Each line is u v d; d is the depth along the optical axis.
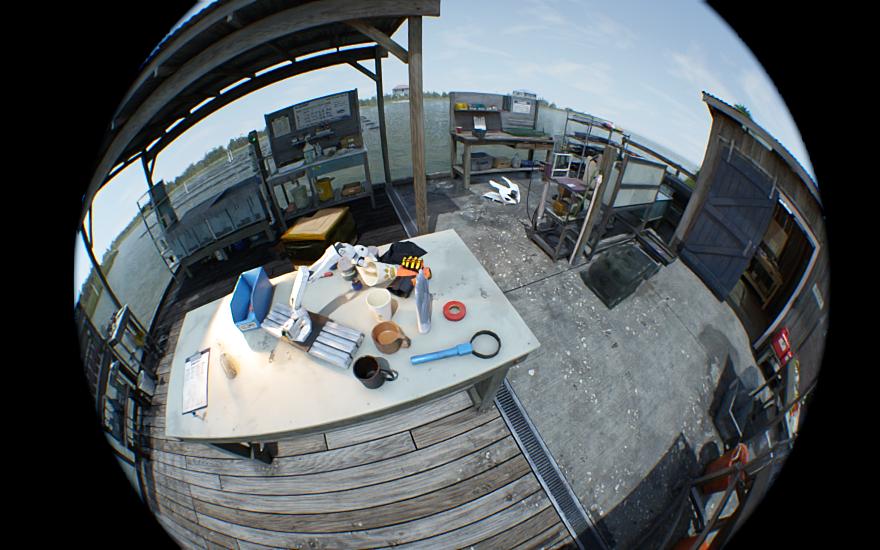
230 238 2.382
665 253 2.219
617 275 1.827
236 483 0.742
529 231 2.893
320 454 1.111
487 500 0.978
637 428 1.171
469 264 1.099
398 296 0.949
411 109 1.472
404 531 0.815
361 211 3.255
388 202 3.446
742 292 2.127
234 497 0.643
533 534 0.775
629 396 1.368
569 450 1.161
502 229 2.902
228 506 0.551
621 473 0.959
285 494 0.837
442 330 0.844
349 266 0.974
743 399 0.800
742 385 0.863
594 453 1.114
